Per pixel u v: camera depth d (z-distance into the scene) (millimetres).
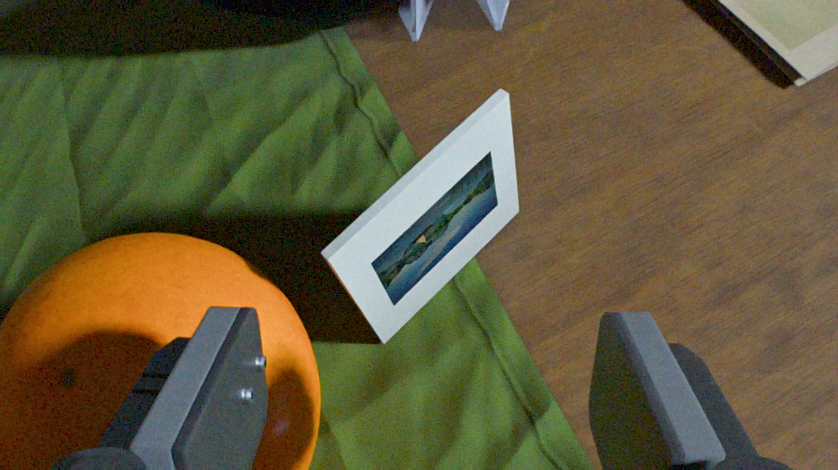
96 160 228
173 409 79
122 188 220
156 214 212
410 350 179
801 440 153
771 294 171
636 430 86
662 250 181
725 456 77
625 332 97
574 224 189
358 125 215
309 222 202
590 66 213
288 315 144
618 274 180
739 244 178
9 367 120
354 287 150
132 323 120
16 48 268
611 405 99
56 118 242
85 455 69
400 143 209
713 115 198
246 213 207
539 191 195
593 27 220
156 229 210
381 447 169
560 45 219
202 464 79
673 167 192
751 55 206
